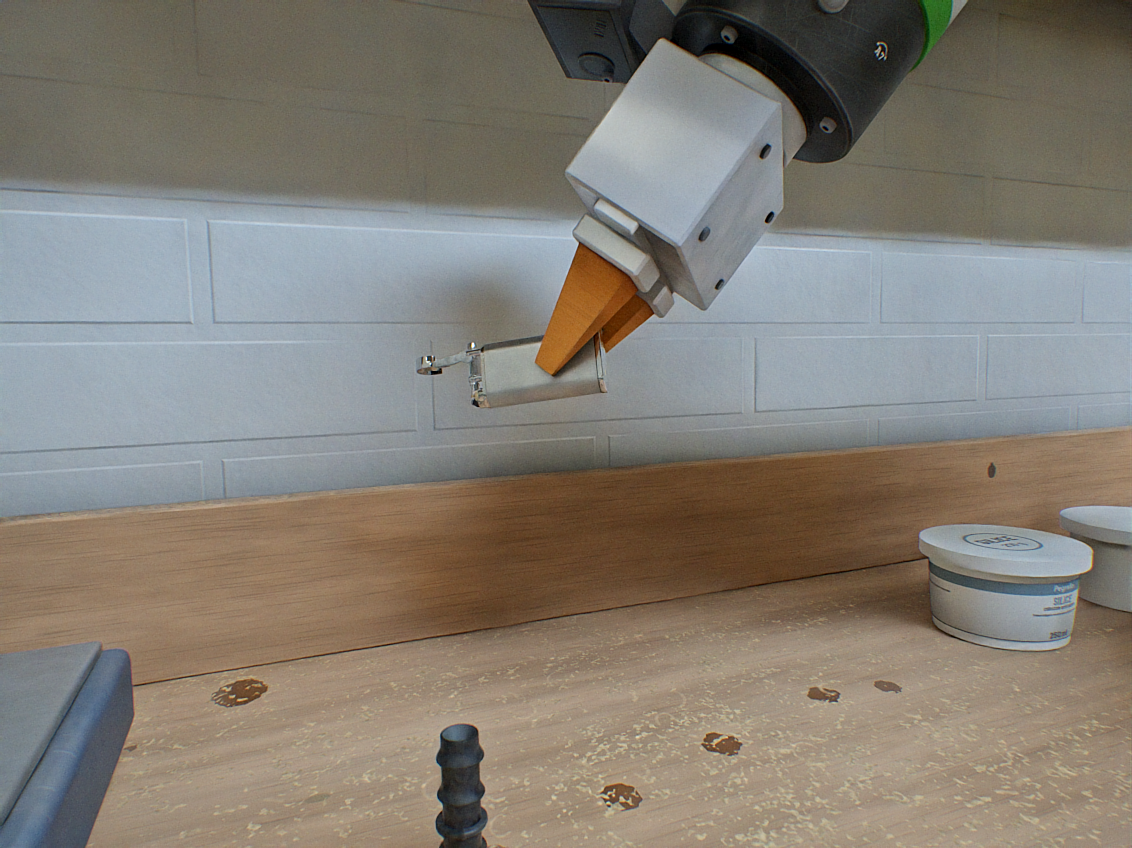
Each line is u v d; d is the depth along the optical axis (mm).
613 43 359
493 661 445
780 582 588
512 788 314
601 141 305
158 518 418
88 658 328
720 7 301
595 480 519
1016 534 496
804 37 291
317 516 450
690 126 295
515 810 299
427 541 477
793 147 330
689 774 322
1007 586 441
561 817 294
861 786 311
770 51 301
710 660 441
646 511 537
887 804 298
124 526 412
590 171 305
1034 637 443
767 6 293
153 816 300
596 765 330
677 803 301
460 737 248
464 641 477
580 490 515
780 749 341
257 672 436
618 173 302
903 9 298
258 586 440
